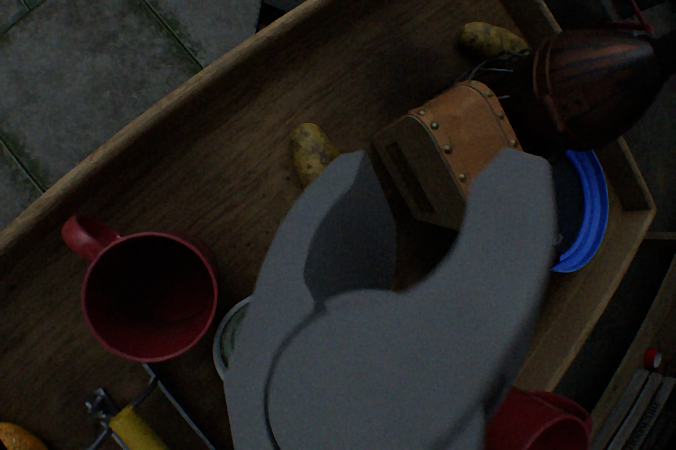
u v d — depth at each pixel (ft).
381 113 1.192
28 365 0.827
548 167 0.363
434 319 0.277
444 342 0.263
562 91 0.719
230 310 0.941
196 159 0.994
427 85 1.255
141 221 0.942
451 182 0.755
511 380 0.392
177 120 0.918
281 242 0.394
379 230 0.527
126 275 0.916
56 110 3.001
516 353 0.300
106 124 3.154
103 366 0.895
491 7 1.379
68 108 3.038
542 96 0.734
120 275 0.862
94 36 3.115
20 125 2.887
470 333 0.260
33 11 2.898
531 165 0.364
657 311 4.607
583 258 1.400
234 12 3.573
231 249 1.020
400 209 1.205
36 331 0.840
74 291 0.879
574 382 5.116
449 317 0.273
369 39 1.186
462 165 0.735
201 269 0.978
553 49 0.734
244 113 1.042
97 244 0.670
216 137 1.014
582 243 1.457
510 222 0.313
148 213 0.949
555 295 1.446
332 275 0.426
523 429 0.661
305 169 1.001
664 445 3.860
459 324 0.267
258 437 0.270
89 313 0.630
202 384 0.981
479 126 0.768
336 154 1.029
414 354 0.266
